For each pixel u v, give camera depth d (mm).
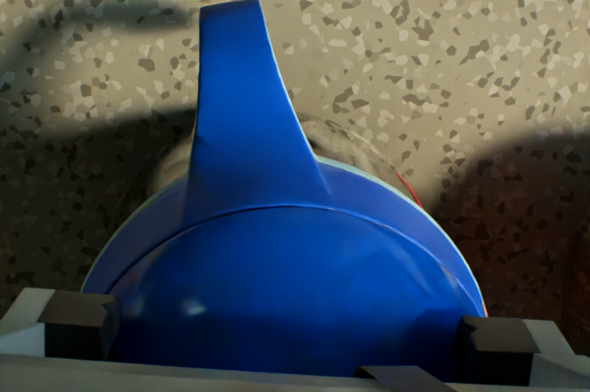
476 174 271
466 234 275
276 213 176
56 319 155
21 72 258
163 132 264
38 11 255
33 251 270
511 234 276
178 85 261
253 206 179
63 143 263
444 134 268
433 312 173
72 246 270
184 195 189
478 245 276
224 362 162
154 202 196
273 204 179
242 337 163
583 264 237
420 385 113
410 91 265
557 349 156
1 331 147
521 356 155
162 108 262
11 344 148
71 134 263
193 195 186
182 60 260
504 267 278
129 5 256
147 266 176
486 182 272
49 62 258
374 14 260
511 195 273
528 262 278
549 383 151
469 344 160
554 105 268
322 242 172
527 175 272
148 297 172
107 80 260
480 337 160
